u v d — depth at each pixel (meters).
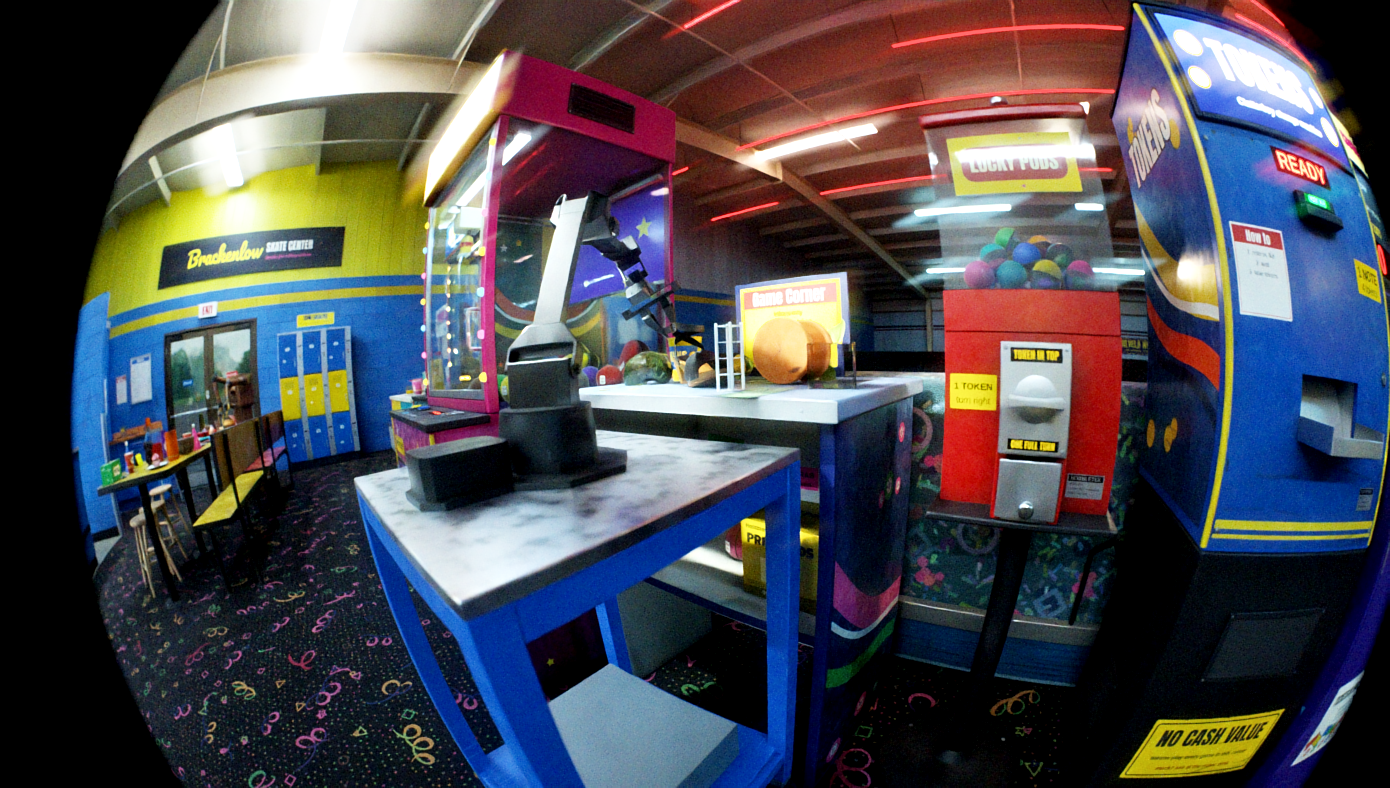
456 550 0.271
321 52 1.330
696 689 1.118
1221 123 0.189
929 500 1.079
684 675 1.184
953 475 0.591
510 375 0.493
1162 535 0.461
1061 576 0.863
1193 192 0.288
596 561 0.300
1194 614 0.310
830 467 0.603
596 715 0.649
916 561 1.119
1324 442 0.138
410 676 0.958
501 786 0.503
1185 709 0.291
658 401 0.730
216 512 0.922
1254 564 0.247
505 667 0.225
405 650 1.081
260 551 1.425
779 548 0.600
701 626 1.370
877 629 0.888
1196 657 0.297
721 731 0.627
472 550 0.274
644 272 0.941
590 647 1.163
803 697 1.065
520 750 0.223
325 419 3.769
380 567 0.453
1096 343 0.436
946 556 1.063
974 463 0.569
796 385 0.808
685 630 1.304
